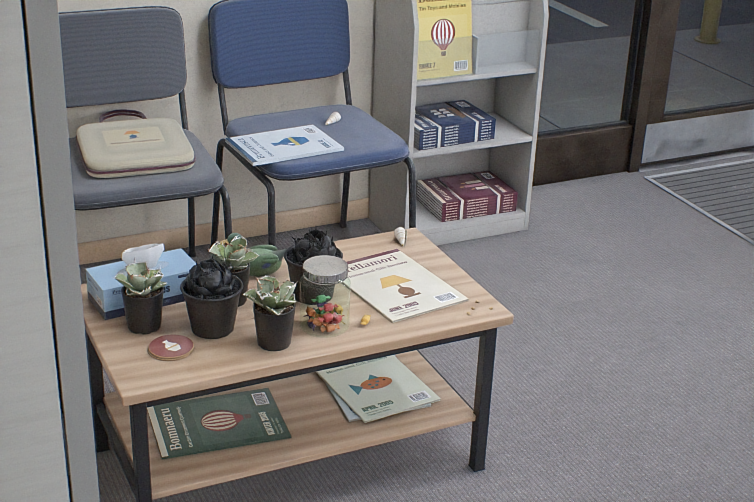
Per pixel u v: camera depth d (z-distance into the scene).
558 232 4.158
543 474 2.914
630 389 3.270
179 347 2.528
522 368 3.349
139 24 3.489
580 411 3.165
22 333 0.728
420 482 2.870
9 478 0.767
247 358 2.515
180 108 3.616
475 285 2.843
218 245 2.712
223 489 2.820
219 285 2.533
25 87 0.666
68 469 0.788
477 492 2.842
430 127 3.857
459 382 3.274
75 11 3.440
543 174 4.511
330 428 2.789
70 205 0.708
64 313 0.736
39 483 0.778
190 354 2.521
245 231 4.027
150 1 3.573
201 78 3.745
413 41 3.669
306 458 2.689
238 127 3.625
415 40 3.666
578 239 4.112
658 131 4.652
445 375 3.303
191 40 3.679
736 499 2.849
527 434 3.063
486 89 4.173
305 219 4.107
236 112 3.845
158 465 2.640
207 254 3.916
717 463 2.976
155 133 3.409
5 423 0.749
